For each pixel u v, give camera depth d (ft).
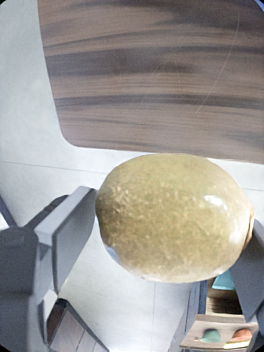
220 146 0.589
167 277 0.198
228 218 0.178
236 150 0.582
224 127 0.553
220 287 4.725
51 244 0.172
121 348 15.979
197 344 4.087
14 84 3.379
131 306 7.968
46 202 5.134
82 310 10.330
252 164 3.149
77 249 0.236
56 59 0.556
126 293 7.226
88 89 0.590
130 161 0.231
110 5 0.440
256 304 0.171
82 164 4.069
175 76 0.510
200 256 0.179
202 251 0.177
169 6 0.413
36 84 3.286
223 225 0.176
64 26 0.493
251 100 0.491
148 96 0.560
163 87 0.535
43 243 0.173
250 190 3.433
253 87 0.471
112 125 0.640
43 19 0.489
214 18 0.404
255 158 0.579
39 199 5.144
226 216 0.177
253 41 0.407
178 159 0.213
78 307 10.156
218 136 0.573
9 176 4.949
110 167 3.932
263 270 0.180
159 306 7.294
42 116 3.642
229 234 0.177
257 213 3.675
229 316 3.143
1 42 2.930
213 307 4.963
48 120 3.661
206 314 3.244
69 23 0.486
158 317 8.110
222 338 3.516
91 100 0.608
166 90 0.538
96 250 5.861
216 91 0.504
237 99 0.500
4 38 2.877
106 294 7.795
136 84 0.548
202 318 3.056
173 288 6.136
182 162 0.207
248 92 0.482
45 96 3.384
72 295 9.085
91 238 5.547
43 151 4.138
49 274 0.175
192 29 0.433
